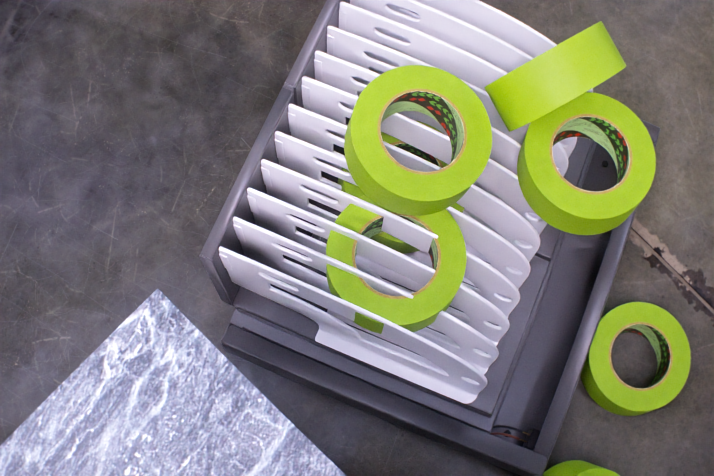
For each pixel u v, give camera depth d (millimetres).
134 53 1205
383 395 996
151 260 1121
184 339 362
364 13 917
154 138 1169
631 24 1225
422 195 815
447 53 921
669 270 1121
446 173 823
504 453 977
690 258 1125
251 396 356
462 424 987
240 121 1176
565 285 1108
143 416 353
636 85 1196
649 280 1117
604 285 1035
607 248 1048
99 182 1151
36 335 1092
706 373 1081
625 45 1215
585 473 959
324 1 1229
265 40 1211
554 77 790
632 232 1138
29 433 350
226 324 1099
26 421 351
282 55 1204
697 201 1148
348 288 846
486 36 919
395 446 1057
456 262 854
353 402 1009
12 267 1118
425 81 843
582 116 865
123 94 1187
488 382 978
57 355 1085
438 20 930
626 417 1066
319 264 868
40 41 1212
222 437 351
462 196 867
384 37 946
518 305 1003
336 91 889
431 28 950
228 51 1206
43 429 351
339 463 1051
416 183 817
